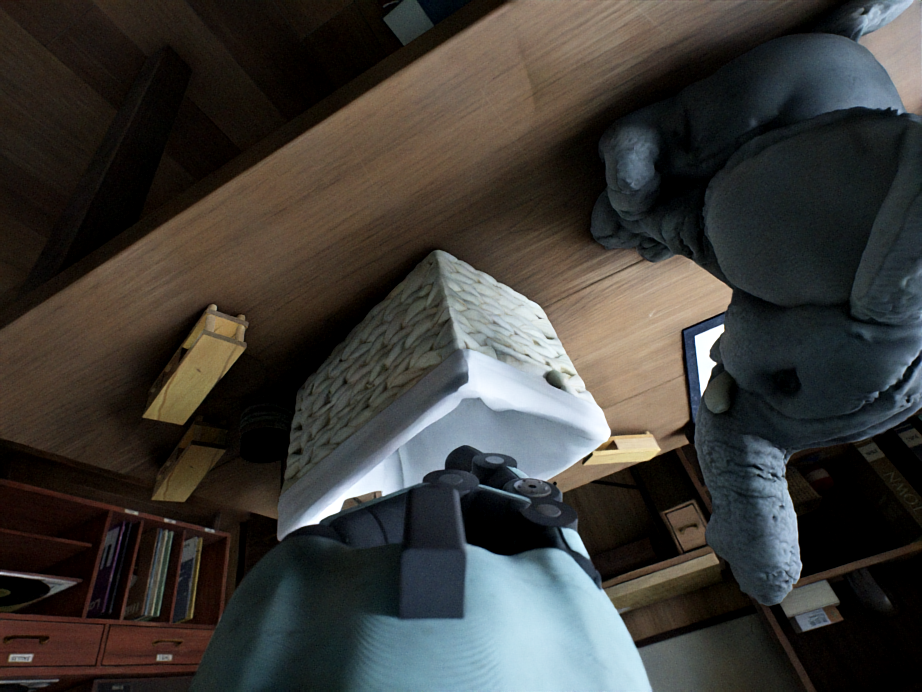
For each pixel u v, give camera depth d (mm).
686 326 530
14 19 763
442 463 458
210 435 470
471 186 335
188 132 944
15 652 1338
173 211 312
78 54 813
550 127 314
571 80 293
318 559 127
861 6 273
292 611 114
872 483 1539
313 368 446
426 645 98
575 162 338
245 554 2136
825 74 248
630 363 564
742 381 258
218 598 1975
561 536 156
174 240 317
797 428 242
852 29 272
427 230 355
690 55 297
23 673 1331
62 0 757
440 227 356
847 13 276
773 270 235
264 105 937
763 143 232
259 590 121
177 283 343
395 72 271
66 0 758
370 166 307
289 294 373
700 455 277
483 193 341
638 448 693
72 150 923
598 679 107
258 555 2099
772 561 238
